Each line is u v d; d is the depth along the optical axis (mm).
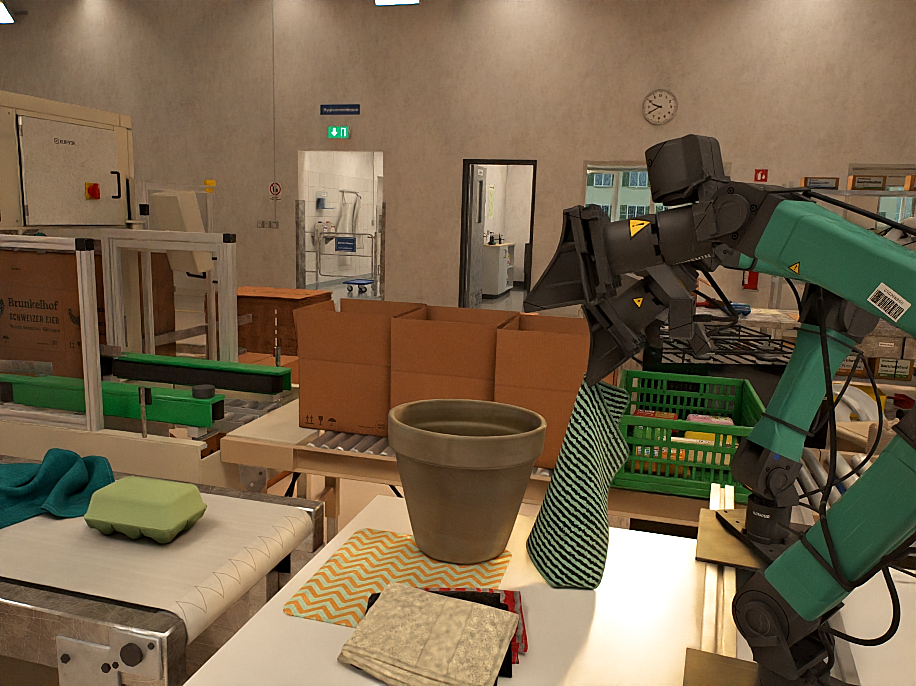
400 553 1129
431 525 1082
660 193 736
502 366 2010
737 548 1084
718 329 959
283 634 909
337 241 11800
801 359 1058
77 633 889
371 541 1167
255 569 1051
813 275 623
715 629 879
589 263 769
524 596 1018
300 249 10630
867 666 881
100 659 879
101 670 882
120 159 3082
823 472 2072
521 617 935
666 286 749
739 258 971
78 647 886
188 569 1003
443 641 845
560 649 896
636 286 991
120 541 1079
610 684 831
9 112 2542
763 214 645
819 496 1888
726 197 664
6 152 2546
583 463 1038
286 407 2576
